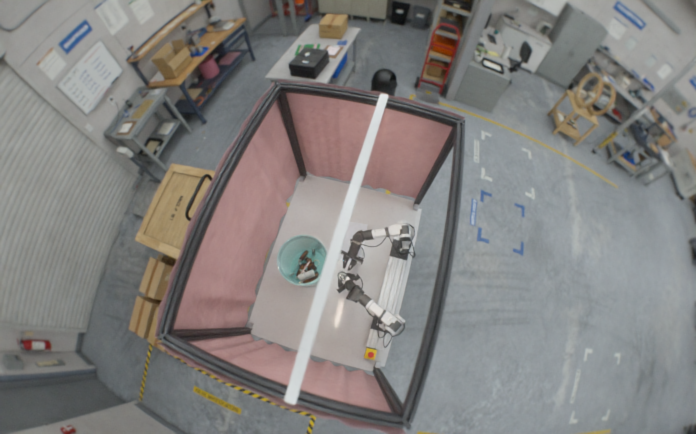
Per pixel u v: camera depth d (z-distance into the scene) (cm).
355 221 183.3
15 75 65.8
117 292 244.1
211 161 297.6
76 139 167.4
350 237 179.7
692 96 170.5
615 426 183.5
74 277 203.9
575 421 196.4
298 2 318.8
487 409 212.3
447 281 78.9
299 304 166.0
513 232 271.0
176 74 232.1
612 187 300.5
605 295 245.1
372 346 154.6
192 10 222.0
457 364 228.8
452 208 86.5
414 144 131.1
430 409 215.3
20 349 118.4
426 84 328.9
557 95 364.6
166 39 229.5
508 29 310.3
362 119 123.1
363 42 380.3
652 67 206.4
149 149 271.9
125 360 219.2
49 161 141.0
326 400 68.5
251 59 367.7
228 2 293.7
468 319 242.3
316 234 180.3
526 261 260.4
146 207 270.9
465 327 239.9
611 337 226.7
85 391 168.4
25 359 117.0
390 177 173.2
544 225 274.5
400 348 234.8
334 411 67.0
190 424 203.2
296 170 183.2
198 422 204.8
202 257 96.8
